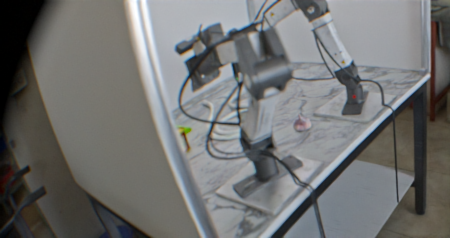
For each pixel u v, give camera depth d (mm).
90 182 876
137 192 673
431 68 2647
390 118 1340
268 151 865
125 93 467
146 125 489
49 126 1101
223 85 1637
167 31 1271
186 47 815
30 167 1033
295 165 973
